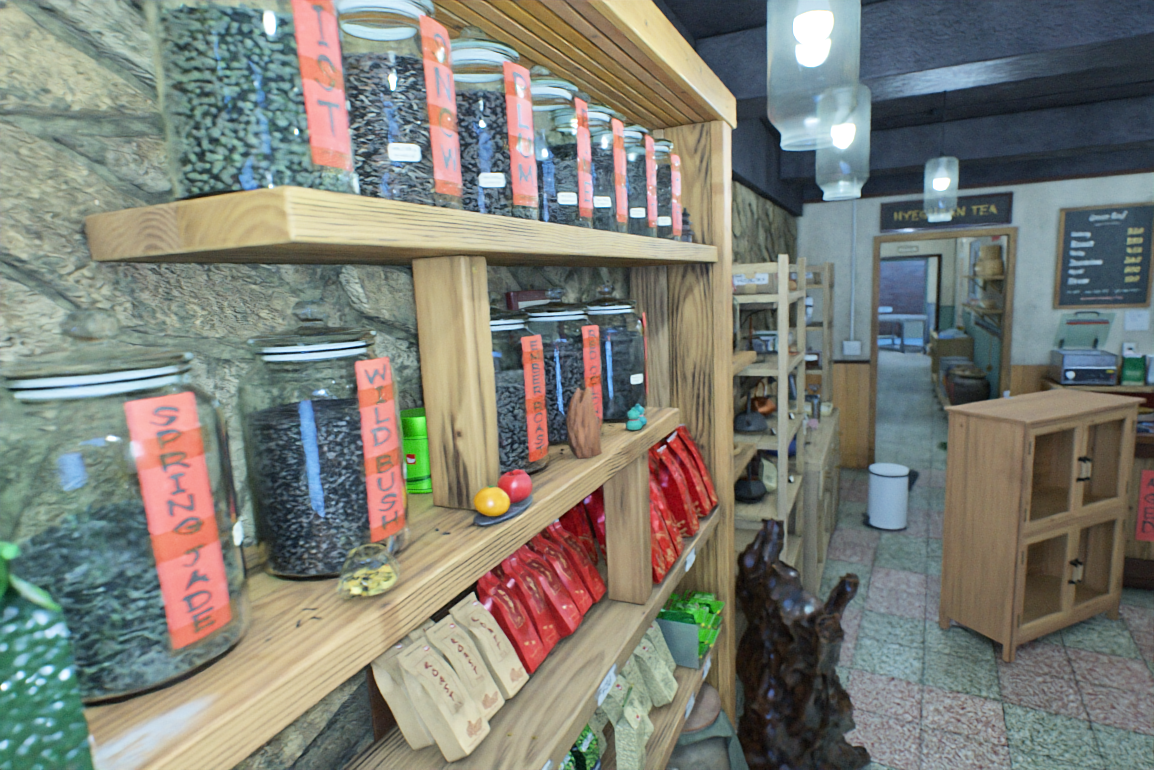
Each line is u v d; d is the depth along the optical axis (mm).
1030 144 3903
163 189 730
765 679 2257
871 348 5861
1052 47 2033
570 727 1035
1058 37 2022
